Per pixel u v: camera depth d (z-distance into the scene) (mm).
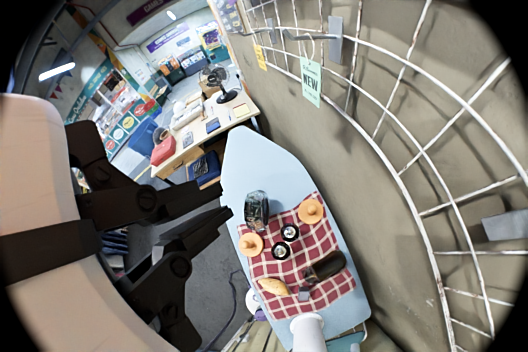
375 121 166
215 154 1531
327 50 154
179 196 59
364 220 332
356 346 186
